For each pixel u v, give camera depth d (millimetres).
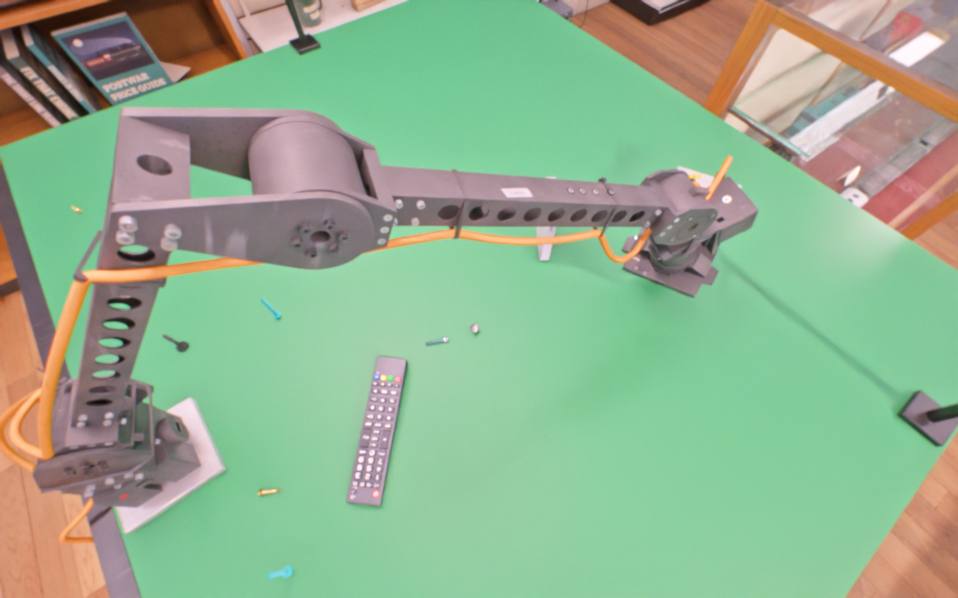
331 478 566
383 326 679
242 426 597
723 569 524
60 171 831
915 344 682
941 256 1719
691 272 611
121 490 486
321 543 529
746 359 663
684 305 709
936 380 652
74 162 844
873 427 614
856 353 672
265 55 1034
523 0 1187
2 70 1145
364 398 620
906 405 624
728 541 539
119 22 1249
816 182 858
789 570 525
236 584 506
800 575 522
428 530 538
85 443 390
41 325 671
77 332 663
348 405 615
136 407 491
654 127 931
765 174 866
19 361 1422
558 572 519
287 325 676
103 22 1229
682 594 510
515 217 361
